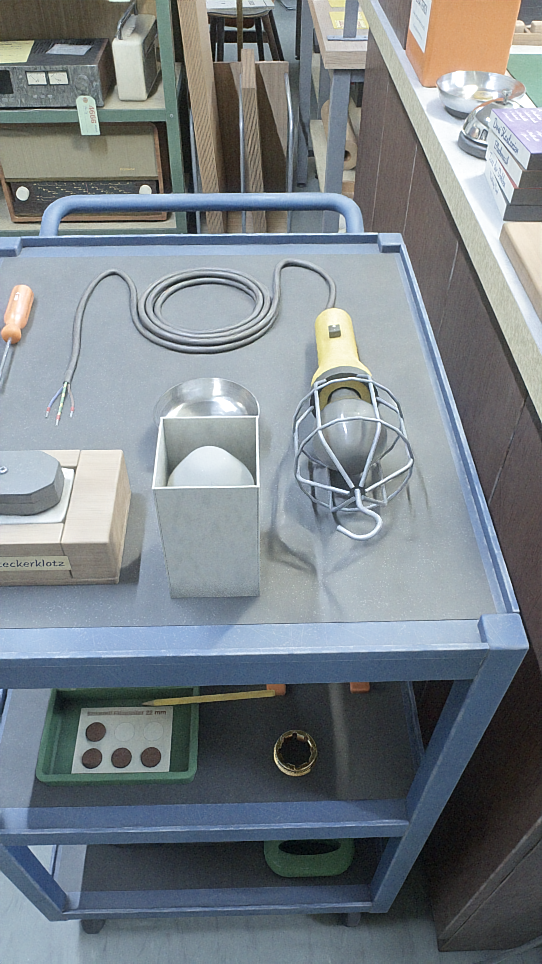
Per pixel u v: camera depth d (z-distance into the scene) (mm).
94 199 893
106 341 718
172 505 437
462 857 885
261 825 723
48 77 2024
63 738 792
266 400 657
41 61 2041
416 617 498
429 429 631
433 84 940
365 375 560
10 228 2378
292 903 984
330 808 746
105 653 465
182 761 775
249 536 460
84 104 2077
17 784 760
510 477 704
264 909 970
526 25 1157
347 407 540
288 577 521
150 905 981
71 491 515
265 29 3264
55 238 841
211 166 2236
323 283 794
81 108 2085
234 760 780
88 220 2391
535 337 558
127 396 659
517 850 704
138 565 528
